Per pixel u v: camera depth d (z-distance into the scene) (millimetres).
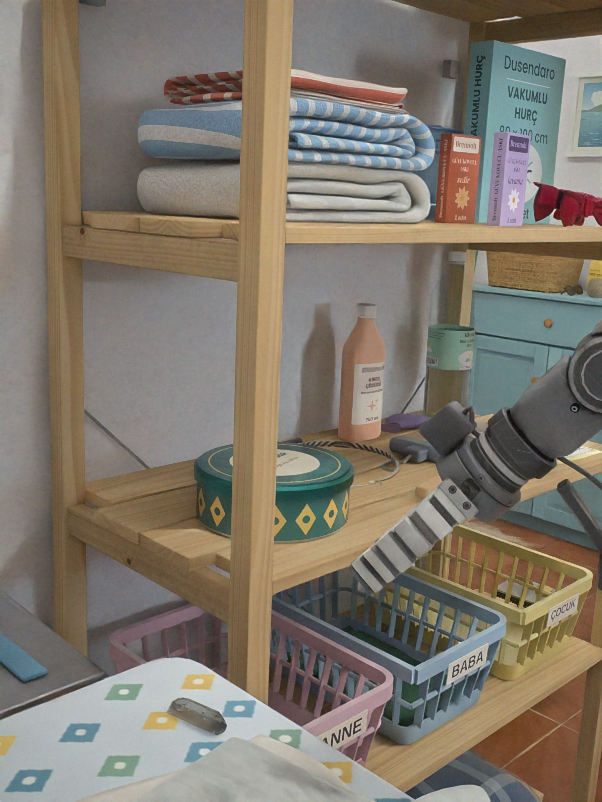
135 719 636
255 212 863
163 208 1102
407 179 1170
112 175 1227
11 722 626
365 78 1535
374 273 1647
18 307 1167
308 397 1586
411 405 1802
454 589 1527
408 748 1316
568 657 1603
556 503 3440
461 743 1334
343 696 1290
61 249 1141
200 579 1016
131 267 1277
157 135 1077
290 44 844
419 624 1529
